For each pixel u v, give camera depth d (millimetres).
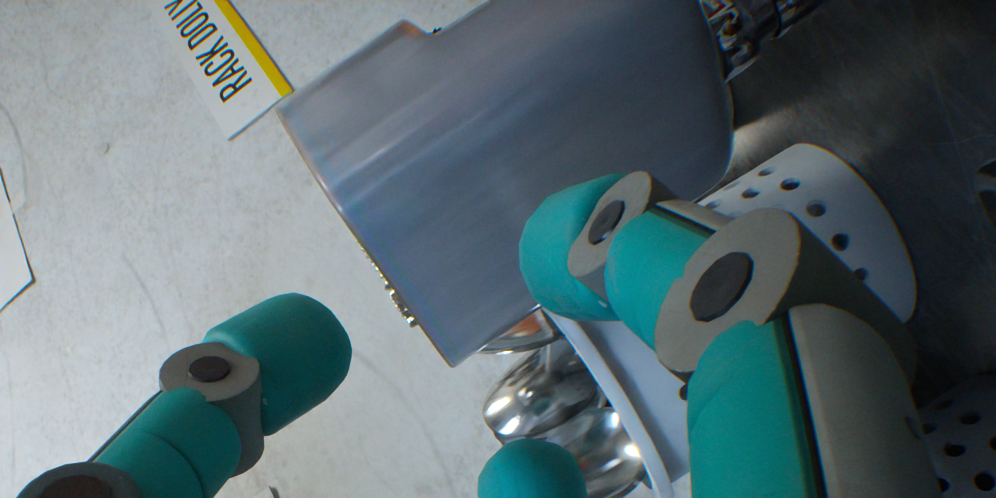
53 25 841
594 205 123
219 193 662
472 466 514
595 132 223
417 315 259
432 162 221
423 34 237
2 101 848
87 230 727
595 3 203
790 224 73
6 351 743
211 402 146
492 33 218
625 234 107
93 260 714
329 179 228
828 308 69
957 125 204
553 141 222
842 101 255
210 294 642
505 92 212
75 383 690
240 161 659
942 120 209
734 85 328
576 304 133
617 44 205
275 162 642
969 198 218
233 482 594
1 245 782
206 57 704
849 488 56
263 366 155
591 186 124
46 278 739
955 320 265
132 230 700
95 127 758
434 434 530
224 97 681
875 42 216
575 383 365
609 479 348
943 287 261
